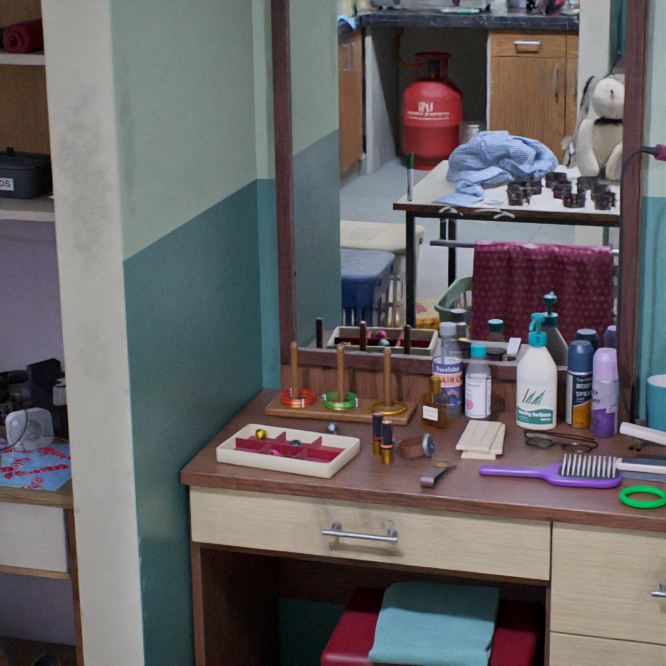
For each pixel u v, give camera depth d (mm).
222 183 2981
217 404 3033
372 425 2898
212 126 2913
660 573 2674
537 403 2997
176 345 2819
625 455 2889
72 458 2706
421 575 3269
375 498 2762
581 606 2729
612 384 2943
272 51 3032
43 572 2885
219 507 2868
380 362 3141
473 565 2763
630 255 2950
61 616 3564
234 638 3136
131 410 2654
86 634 2794
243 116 3063
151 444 2742
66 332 2644
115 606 2762
